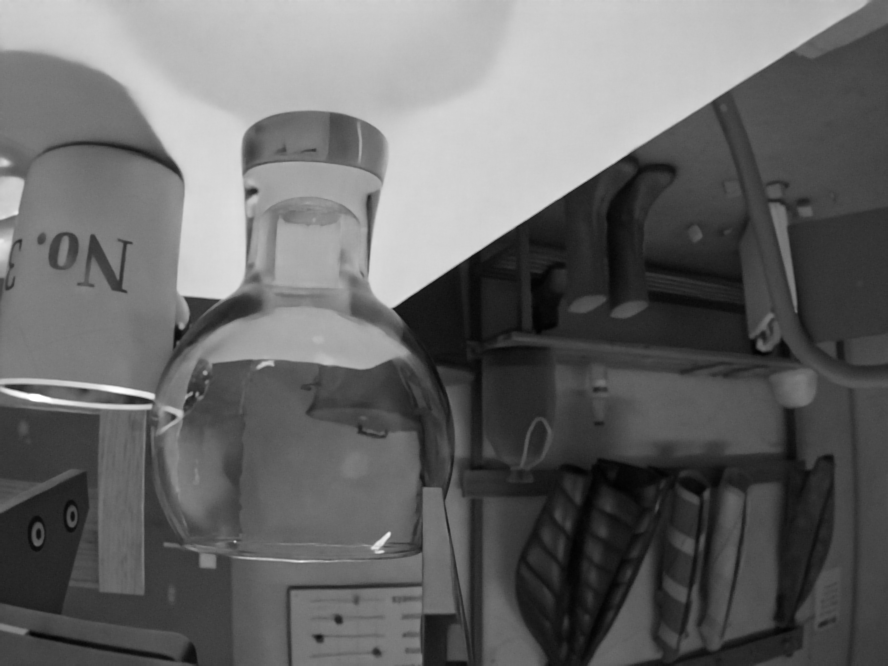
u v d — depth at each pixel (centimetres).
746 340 293.7
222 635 163.8
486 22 19.8
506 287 249.3
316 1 18.6
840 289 60.0
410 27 20.0
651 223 234.0
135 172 26.6
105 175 25.7
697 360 241.7
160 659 8.5
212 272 43.8
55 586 14.1
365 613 203.7
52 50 19.5
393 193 32.3
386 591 207.9
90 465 158.8
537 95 23.9
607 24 19.6
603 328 262.6
